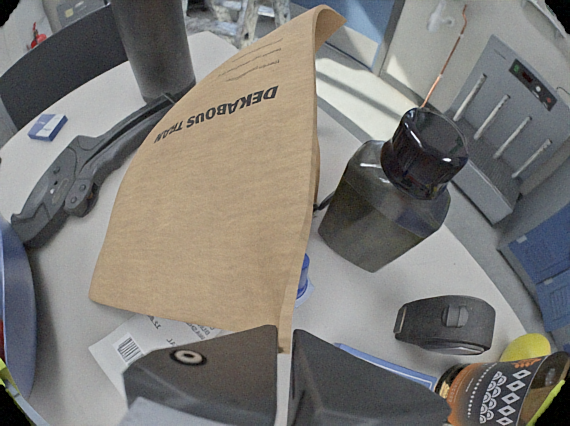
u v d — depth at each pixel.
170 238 0.128
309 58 0.116
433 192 0.106
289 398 0.059
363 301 0.193
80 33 0.364
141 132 0.241
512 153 1.010
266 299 0.098
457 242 0.224
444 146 0.092
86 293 0.176
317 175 0.201
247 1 0.698
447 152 0.090
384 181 0.120
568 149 0.711
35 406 0.099
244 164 0.117
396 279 0.203
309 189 0.092
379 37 1.410
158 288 0.125
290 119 0.110
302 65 0.116
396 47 1.362
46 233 0.185
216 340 0.058
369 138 1.296
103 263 0.152
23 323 0.111
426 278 0.204
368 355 0.156
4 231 0.125
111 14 0.383
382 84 1.584
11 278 0.113
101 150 0.230
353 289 0.198
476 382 0.114
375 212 0.139
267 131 0.115
